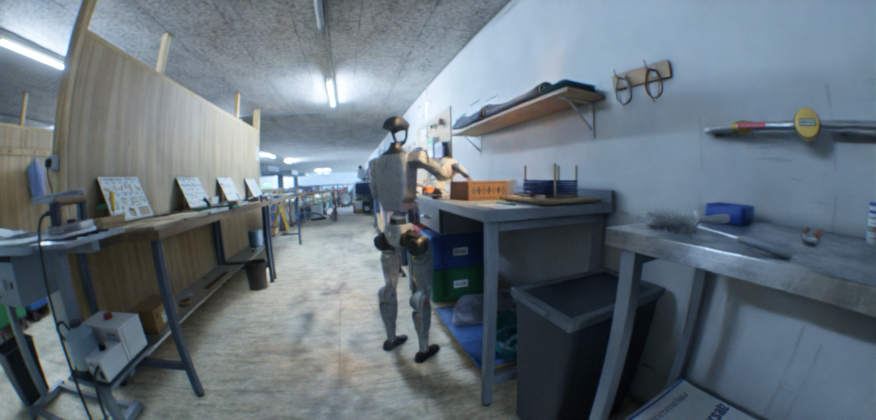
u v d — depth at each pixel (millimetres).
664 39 819
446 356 1576
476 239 1973
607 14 1052
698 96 746
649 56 908
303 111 4758
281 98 3810
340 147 10531
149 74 1243
